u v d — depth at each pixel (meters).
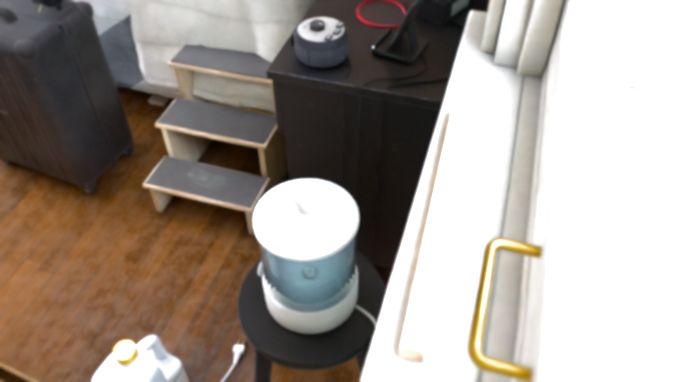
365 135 1.209
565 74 0.524
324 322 0.970
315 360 0.964
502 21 0.650
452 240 0.502
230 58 1.706
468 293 0.464
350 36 1.246
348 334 0.998
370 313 1.027
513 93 0.651
